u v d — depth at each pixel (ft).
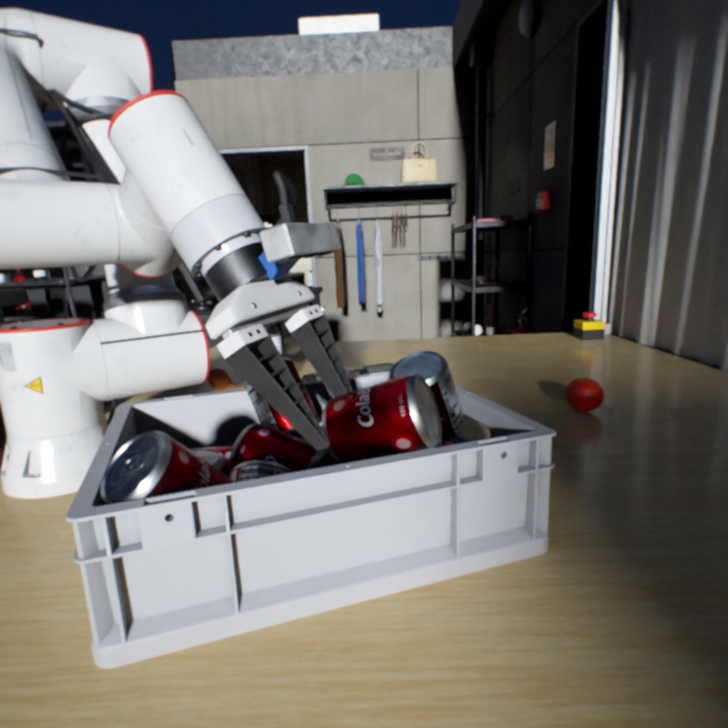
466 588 1.425
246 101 14.025
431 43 13.640
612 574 1.461
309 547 1.348
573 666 1.148
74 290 17.061
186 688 1.132
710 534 1.640
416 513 1.436
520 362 4.197
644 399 3.073
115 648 1.189
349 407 1.418
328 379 1.624
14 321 10.604
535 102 8.979
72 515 1.121
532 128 9.188
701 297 3.960
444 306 15.181
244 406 2.120
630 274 4.938
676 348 4.229
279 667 1.179
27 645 1.283
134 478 1.223
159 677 1.166
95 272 24.017
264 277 1.456
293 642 1.253
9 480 2.108
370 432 1.374
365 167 14.348
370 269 14.979
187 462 1.287
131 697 1.116
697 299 3.994
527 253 9.473
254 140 14.245
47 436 2.102
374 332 15.398
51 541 1.761
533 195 9.257
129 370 2.251
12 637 1.313
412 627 1.286
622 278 5.117
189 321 2.450
